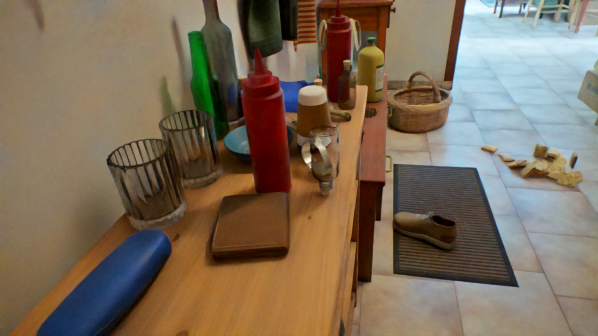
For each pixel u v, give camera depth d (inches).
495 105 105.65
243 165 24.53
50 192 16.97
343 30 29.53
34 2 15.73
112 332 14.39
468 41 165.86
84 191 18.93
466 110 104.04
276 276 16.24
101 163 19.97
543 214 65.27
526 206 67.39
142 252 15.83
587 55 138.12
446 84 116.70
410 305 51.13
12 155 15.13
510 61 138.15
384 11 75.78
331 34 29.70
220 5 33.26
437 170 78.80
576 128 91.06
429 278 54.86
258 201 19.84
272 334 13.87
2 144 14.71
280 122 18.97
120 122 21.26
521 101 106.84
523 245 59.32
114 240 18.96
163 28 24.89
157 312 15.04
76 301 13.89
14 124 15.14
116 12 20.49
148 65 23.51
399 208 68.81
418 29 110.31
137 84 22.55
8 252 15.20
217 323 14.42
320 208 20.11
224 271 16.68
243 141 26.81
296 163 24.31
